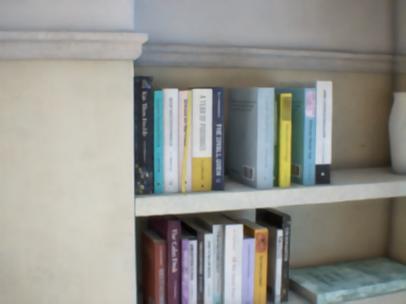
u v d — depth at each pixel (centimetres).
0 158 122.9
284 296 158.3
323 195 151.4
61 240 129.2
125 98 131.1
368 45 186.9
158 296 146.1
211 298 150.8
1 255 124.9
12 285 126.3
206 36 167.7
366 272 173.1
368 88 188.4
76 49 125.0
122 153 132.1
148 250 150.8
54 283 129.5
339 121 185.7
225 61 168.8
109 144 130.9
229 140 164.2
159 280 145.8
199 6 166.1
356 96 187.0
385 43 189.2
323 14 180.1
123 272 134.9
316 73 181.1
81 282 131.7
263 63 173.0
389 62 188.6
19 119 123.6
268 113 146.7
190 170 142.8
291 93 158.5
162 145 139.3
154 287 146.5
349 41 184.2
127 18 129.4
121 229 133.7
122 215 133.5
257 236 152.3
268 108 146.6
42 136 125.6
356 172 179.0
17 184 124.7
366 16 185.7
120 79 130.3
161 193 140.3
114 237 133.4
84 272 131.7
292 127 158.7
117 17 128.6
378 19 187.4
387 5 188.2
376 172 178.9
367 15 185.8
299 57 176.8
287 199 147.9
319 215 186.5
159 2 162.0
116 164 131.9
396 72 189.2
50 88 125.2
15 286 126.5
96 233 131.8
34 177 125.9
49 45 122.9
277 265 156.5
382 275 169.6
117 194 132.6
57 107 126.1
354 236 192.2
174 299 146.5
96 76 128.4
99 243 132.3
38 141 125.4
